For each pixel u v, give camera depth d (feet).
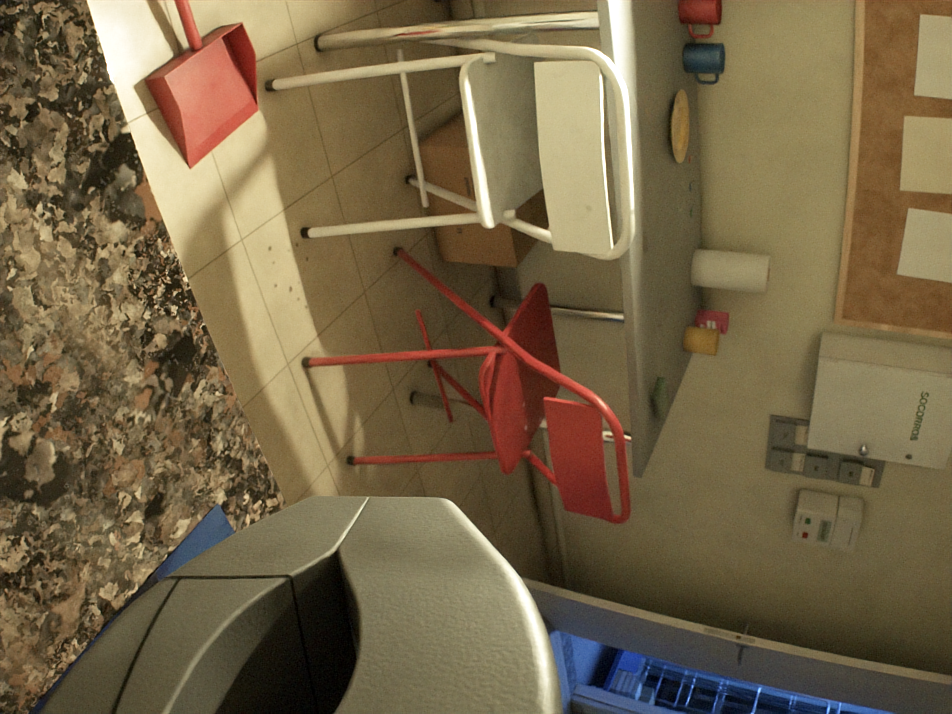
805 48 5.579
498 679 0.259
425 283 7.112
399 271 6.681
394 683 0.258
